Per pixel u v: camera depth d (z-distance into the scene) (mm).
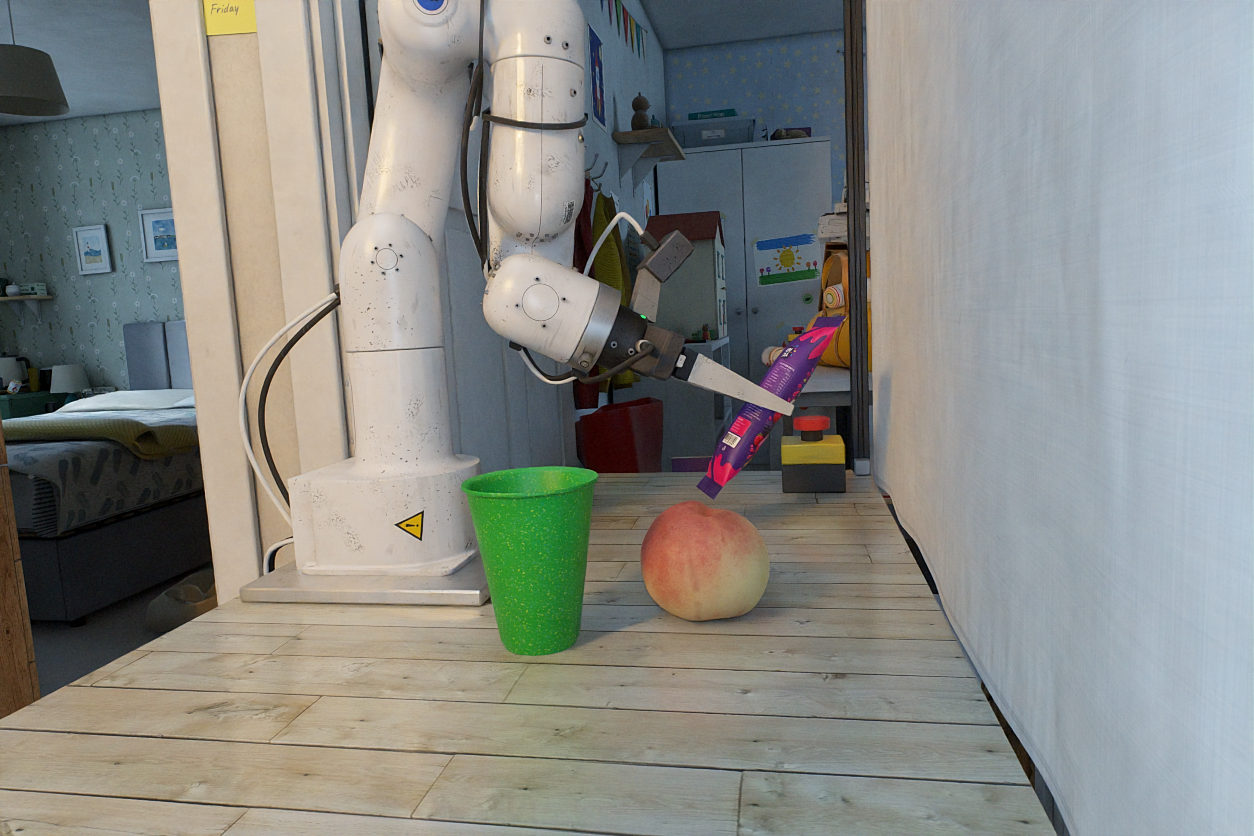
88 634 2888
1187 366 204
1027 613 362
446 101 755
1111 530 254
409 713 437
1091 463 273
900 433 747
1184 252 204
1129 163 234
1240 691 188
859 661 472
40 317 5160
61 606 2909
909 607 552
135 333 4954
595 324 684
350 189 1007
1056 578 322
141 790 375
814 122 4163
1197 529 202
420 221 767
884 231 851
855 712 413
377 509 642
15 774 395
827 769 363
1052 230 315
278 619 592
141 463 3164
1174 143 207
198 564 3534
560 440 1798
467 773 375
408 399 657
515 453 1476
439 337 677
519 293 671
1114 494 251
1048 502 330
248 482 1035
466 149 668
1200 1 193
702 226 3043
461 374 1251
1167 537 217
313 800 360
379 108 761
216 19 977
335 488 646
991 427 407
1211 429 195
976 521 444
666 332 682
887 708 415
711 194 3781
